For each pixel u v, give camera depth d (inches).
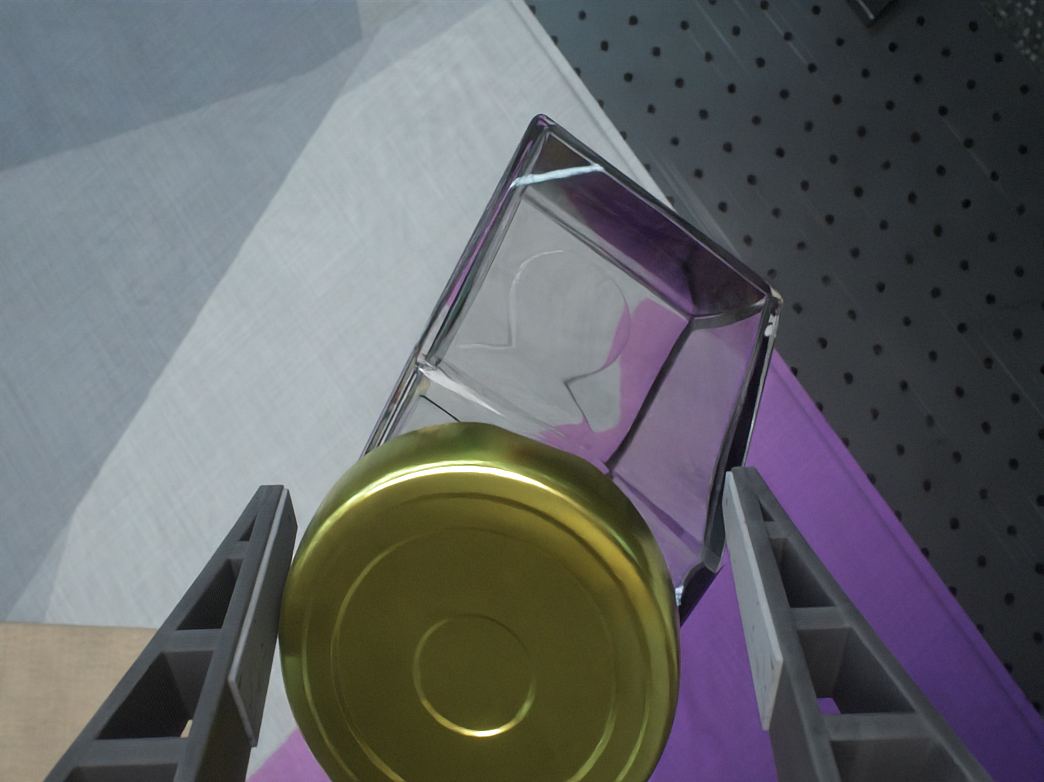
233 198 23.31
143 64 23.92
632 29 23.64
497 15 23.77
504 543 5.15
